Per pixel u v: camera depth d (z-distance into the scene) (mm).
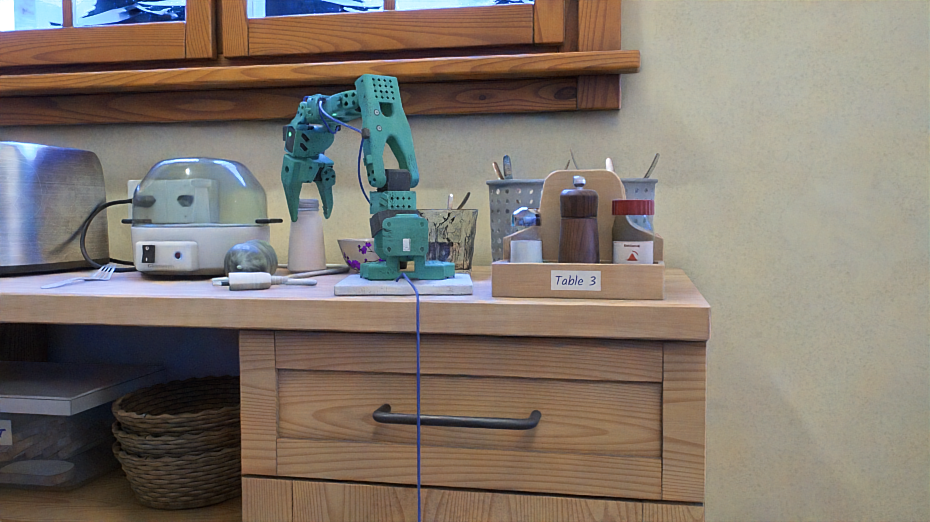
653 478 848
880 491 1300
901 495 1294
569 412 870
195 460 1042
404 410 905
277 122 1466
